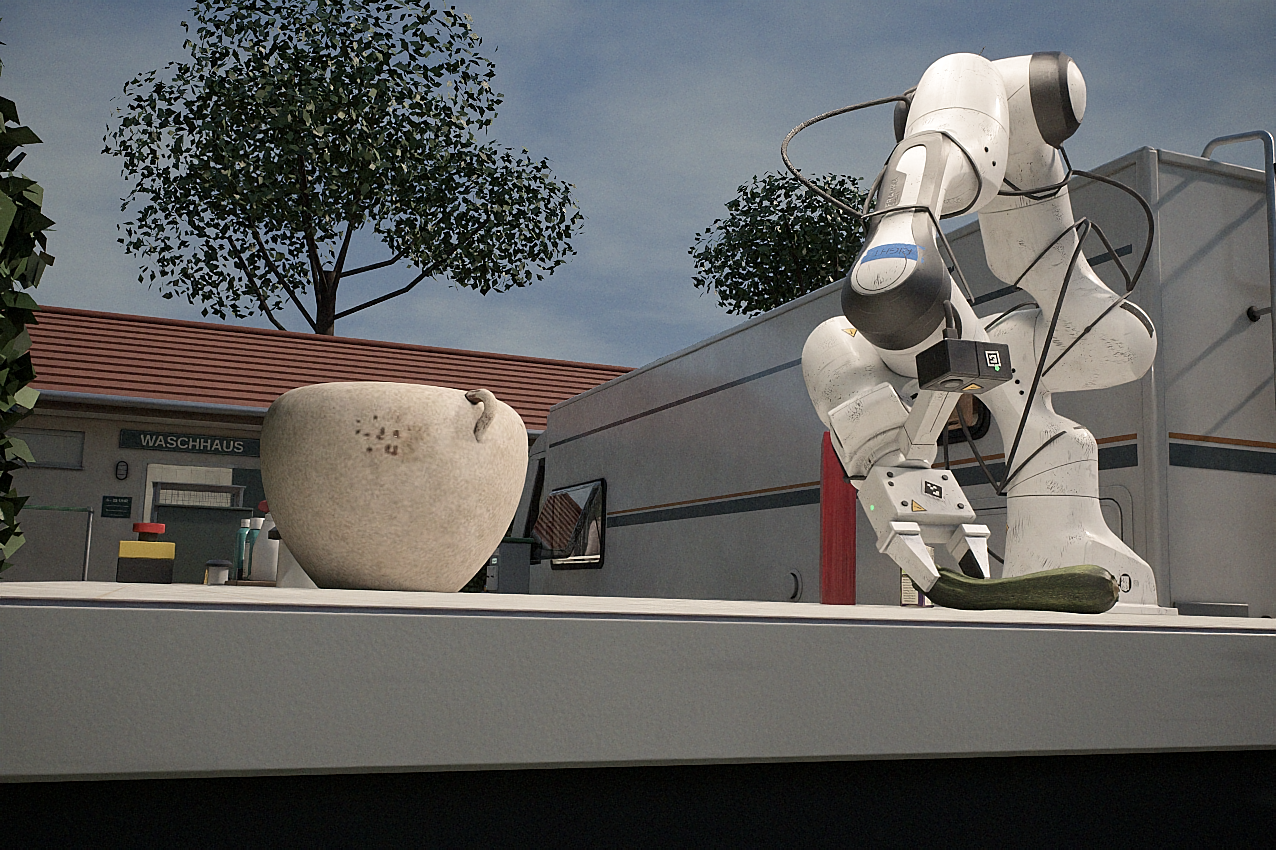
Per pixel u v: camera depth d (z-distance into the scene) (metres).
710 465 5.709
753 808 0.286
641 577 6.405
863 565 4.405
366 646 0.247
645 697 0.269
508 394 15.744
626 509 6.692
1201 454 3.211
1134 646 0.324
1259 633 0.342
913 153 1.189
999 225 1.478
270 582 3.575
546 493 8.112
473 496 1.448
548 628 0.262
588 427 7.409
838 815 0.295
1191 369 3.234
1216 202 3.342
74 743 0.224
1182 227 3.283
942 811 0.306
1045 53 1.348
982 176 1.220
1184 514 3.165
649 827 0.276
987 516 3.754
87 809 0.233
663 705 0.270
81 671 0.226
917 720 0.295
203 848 0.240
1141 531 3.172
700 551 5.736
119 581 1.554
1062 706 0.312
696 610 0.349
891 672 0.294
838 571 1.447
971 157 1.201
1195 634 0.332
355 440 1.396
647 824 0.276
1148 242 1.462
